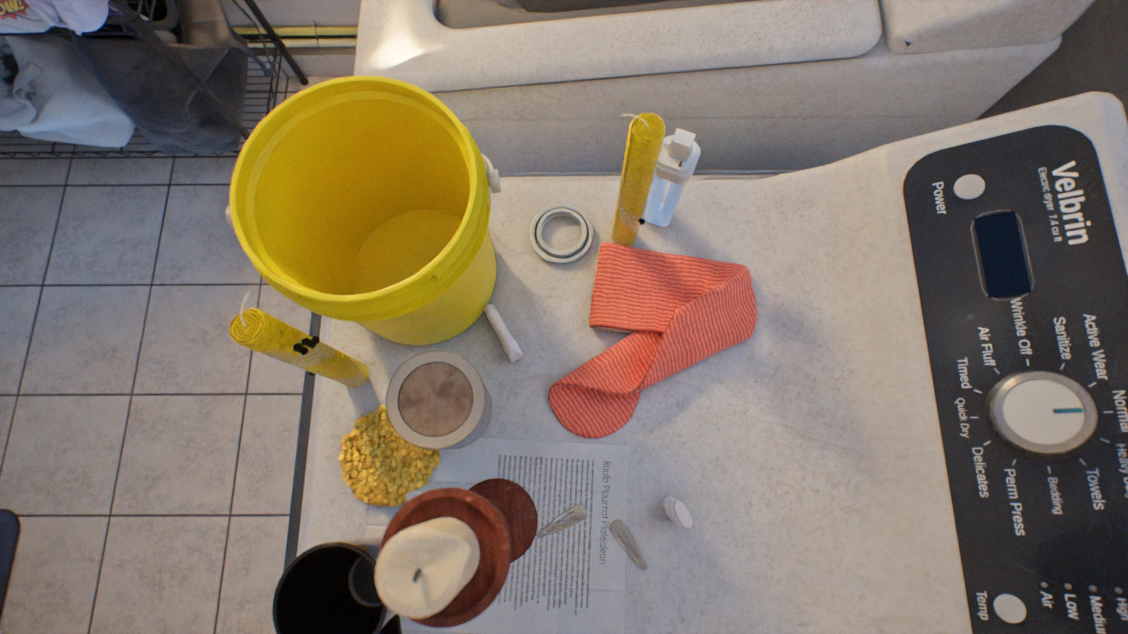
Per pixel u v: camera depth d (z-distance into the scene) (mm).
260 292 1625
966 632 450
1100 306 446
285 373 1566
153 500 1489
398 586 269
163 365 1575
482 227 441
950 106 679
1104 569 415
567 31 635
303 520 556
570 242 612
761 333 583
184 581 1441
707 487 550
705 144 759
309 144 464
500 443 561
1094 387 438
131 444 1524
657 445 560
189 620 1419
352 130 477
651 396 571
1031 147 491
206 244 1660
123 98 1296
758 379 572
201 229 1671
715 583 529
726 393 571
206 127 1400
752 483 550
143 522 1476
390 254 606
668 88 646
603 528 541
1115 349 436
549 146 762
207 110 1410
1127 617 404
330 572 502
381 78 430
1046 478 442
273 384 1559
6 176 1719
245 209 419
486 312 574
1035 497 443
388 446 548
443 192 573
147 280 1635
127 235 1669
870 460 517
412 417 418
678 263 599
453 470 556
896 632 481
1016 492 449
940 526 472
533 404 571
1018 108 1207
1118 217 453
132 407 1548
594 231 614
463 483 553
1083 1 539
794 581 524
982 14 558
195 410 1544
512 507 531
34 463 1515
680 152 482
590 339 586
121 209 1689
